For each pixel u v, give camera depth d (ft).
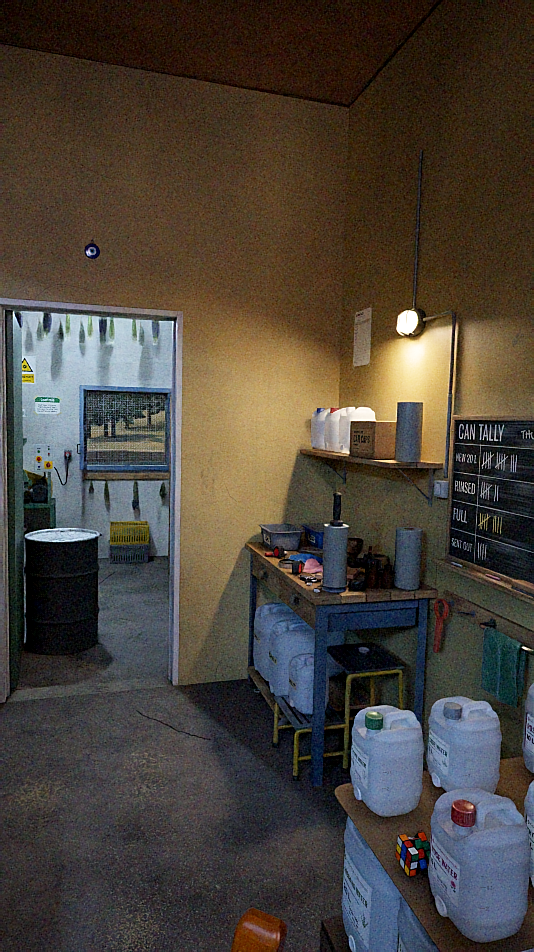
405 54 9.544
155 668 12.386
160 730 9.930
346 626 8.562
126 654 13.081
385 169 10.175
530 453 6.842
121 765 8.903
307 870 6.910
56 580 12.799
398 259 9.764
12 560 11.067
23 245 10.184
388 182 10.077
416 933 4.192
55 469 19.803
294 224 11.451
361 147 11.041
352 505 11.431
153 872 6.821
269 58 10.092
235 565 11.734
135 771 8.761
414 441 8.525
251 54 9.995
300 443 11.881
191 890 6.574
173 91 10.631
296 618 10.806
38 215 10.207
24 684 11.500
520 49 7.053
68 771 8.719
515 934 3.947
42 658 12.752
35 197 10.169
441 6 8.592
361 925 4.985
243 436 11.546
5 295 10.176
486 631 7.166
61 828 7.511
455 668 8.296
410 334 9.210
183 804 8.038
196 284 11.042
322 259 11.667
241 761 9.086
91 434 22.022
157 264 10.819
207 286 11.101
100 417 22.056
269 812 7.918
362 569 9.379
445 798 4.158
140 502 22.183
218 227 11.060
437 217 8.697
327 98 11.292
